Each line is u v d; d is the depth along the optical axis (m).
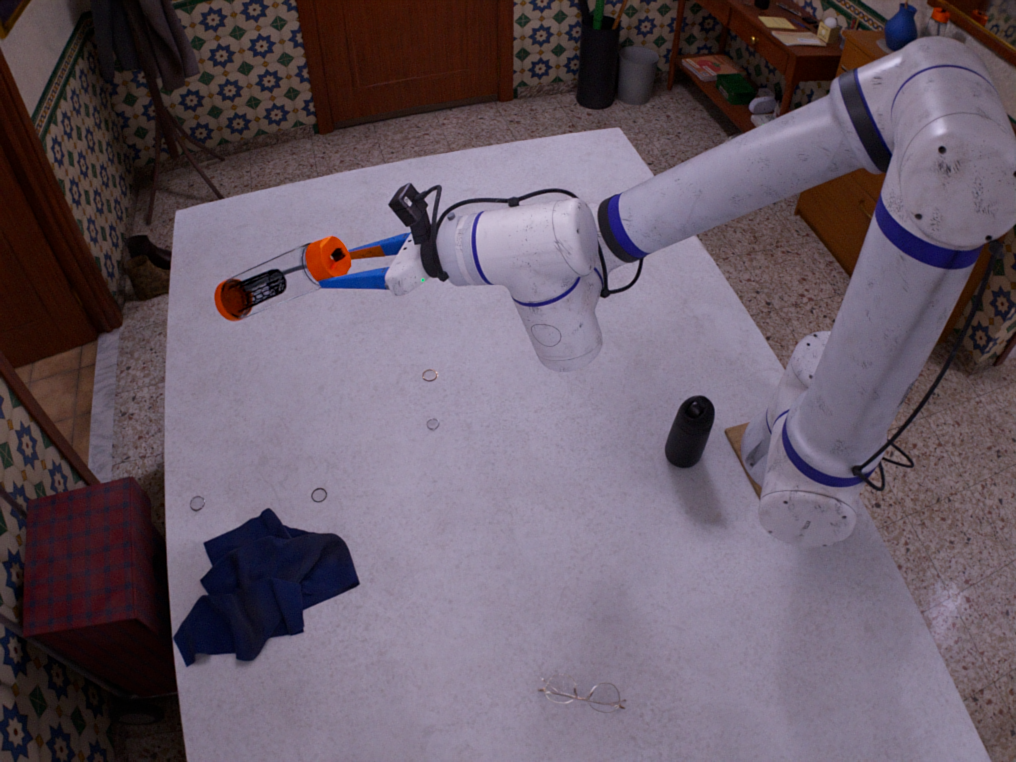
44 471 1.773
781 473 1.029
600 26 3.292
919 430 2.408
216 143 3.394
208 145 3.387
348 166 3.364
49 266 2.335
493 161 1.939
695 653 1.119
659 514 1.282
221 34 2.952
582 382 1.467
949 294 0.680
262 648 1.113
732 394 1.447
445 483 1.324
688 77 3.902
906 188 0.593
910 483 2.272
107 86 2.927
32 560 1.345
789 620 1.147
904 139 0.600
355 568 1.218
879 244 0.698
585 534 1.259
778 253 2.984
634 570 1.215
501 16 3.311
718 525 1.265
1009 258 2.220
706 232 3.058
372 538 1.254
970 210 0.574
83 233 2.451
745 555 1.227
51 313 2.489
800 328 2.714
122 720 1.696
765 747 1.012
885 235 0.683
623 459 1.354
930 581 2.040
